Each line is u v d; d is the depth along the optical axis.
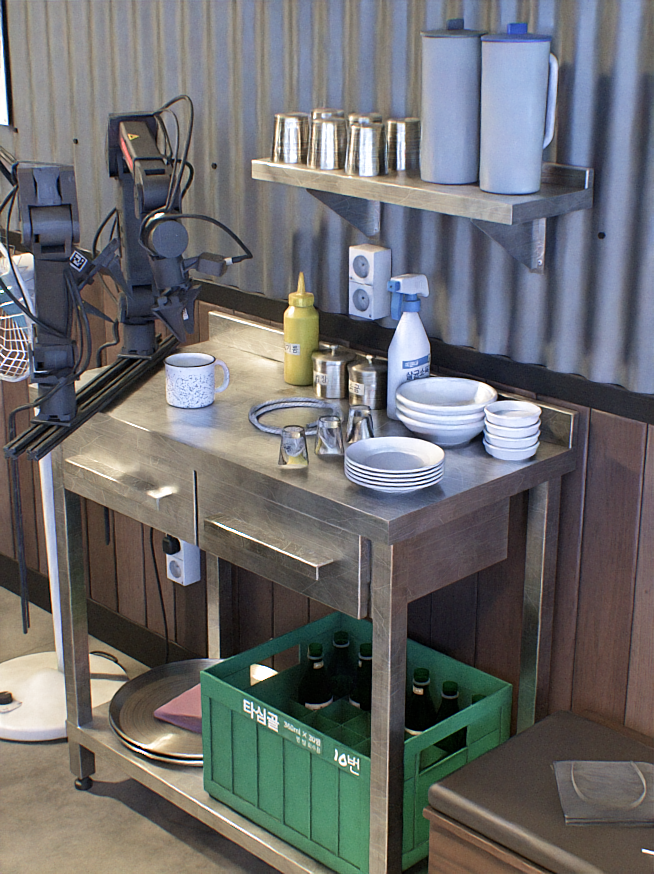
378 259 2.602
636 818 2.149
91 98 3.160
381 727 2.284
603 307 2.328
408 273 2.624
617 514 2.400
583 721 2.423
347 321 2.741
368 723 2.775
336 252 2.734
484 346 2.520
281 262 2.849
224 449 2.406
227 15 2.799
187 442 2.437
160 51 2.942
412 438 2.321
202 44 2.868
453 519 2.235
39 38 3.234
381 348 2.694
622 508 2.390
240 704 2.570
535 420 2.347
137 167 2.559
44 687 3.283
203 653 3.318
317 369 2.654
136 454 2.548
